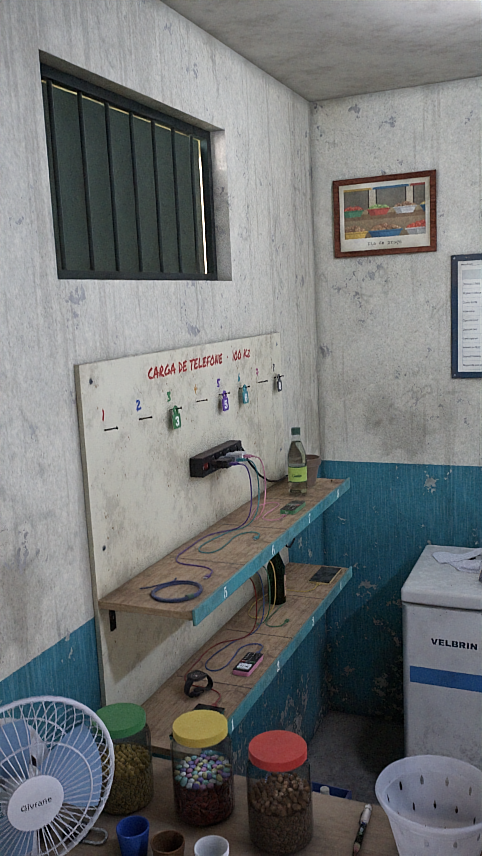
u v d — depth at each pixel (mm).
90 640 1737
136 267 2040
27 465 1524
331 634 3418
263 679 2014
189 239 2315
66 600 1651
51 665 1608
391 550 3244
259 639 2259
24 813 1064
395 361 3106
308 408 3131
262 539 2121
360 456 3229
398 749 3158
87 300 1700
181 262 2222
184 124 2207
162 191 2159
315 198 3125
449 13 2156
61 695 1642
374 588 3302
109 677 1787
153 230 2118
